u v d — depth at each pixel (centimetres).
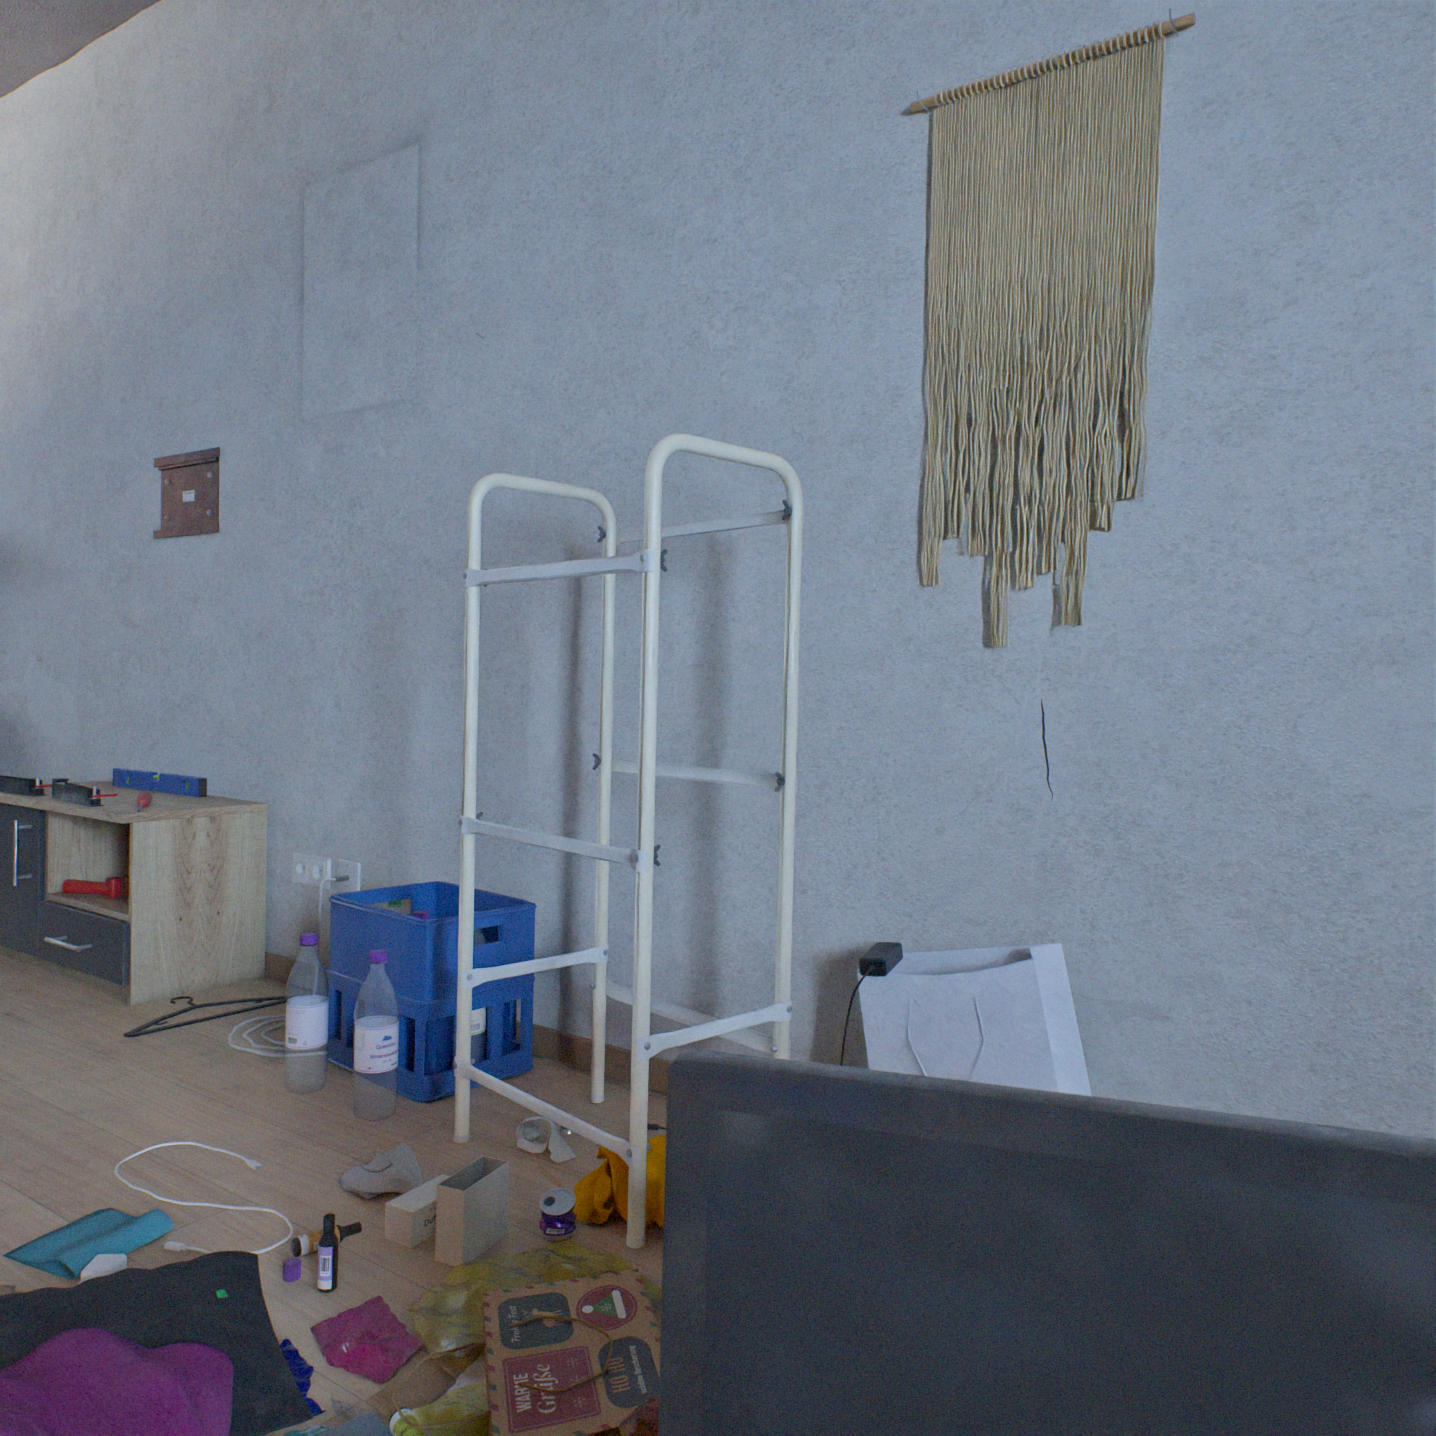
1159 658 168.9
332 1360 133.4
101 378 353.4
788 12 206.3
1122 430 171.9
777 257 207.9
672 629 222.7
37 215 376.7
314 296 289.7
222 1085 221.5
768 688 209.5
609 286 231.7
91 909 283.4
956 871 188.0
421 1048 213.6
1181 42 166.9
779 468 175.8
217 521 316.1
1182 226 166.8
